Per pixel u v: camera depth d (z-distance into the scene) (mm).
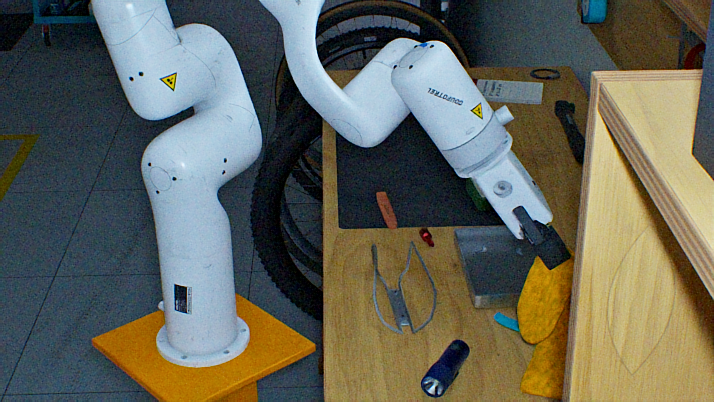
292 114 2971
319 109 1246
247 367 1435
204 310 1416
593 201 662
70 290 3331
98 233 3659
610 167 652
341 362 1420
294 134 2728
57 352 3034
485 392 1359
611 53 2075
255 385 1516
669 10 1716
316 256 3171
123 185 3990
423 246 1696
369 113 1218
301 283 2932
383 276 1615
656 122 572
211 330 1433
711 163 508
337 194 1861
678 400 730
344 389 1368
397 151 2013
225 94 1402
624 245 676
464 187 1875
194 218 1354
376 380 1384
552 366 1343
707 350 713
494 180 1216
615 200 662
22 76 5039
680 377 722
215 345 1445
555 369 1337
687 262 683
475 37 4132
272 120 4534
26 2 6122
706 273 455
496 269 1624
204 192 1337
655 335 707
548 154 2002
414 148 2025
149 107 1314
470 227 1751
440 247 1692
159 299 3279
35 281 3381
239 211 3794
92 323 3165
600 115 637
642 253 679
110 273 3421
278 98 3720
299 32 1219
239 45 5408
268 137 4375
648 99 602
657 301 695
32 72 5087
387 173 1929
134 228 3689
